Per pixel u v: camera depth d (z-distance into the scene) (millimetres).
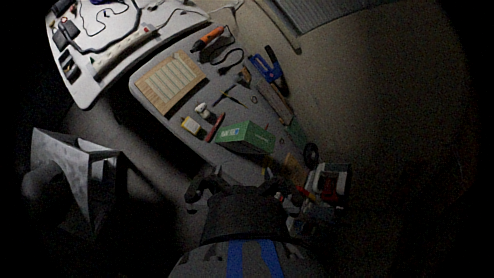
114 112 597
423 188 535
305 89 781
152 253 761
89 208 238
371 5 236
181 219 1028
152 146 960
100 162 514
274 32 579
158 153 988
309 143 971
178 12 437
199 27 723
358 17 294
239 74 612
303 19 476
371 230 1369
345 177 844
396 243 791
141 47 354
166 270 780
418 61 202
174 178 1052
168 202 985
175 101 436
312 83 720
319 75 653
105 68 262
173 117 446
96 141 632
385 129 601
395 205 1069
